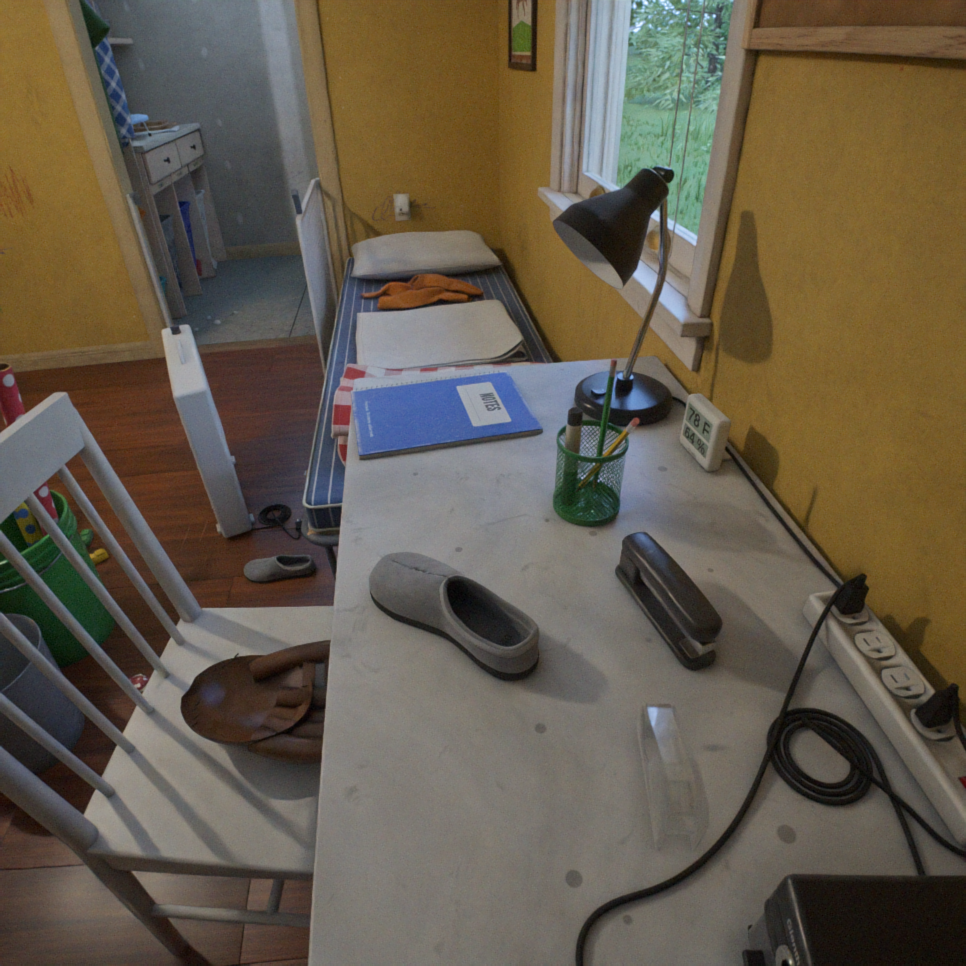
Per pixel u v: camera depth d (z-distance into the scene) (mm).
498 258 2668
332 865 422
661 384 943
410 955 376
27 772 629
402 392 976
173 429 2389
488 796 461
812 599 577
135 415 2492
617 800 455
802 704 515
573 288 1648
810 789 451
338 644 584
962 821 406
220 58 3576
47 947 975
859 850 415
